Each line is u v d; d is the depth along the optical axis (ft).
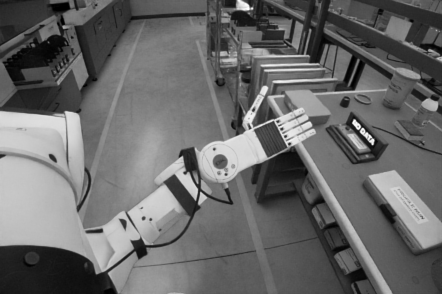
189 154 1.423
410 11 3.874
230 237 4.463
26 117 0.666
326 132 2.885
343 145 2.633
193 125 7.331
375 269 1.556
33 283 0.236
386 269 1.544
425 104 2.775
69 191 0.468
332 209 2.062
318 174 2.344
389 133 2.868
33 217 0.320
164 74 10.149
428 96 3.738
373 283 1.526
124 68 10.680
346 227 1.863
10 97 4.149
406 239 1.682
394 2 4.186
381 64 4.758
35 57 4.154
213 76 10.026
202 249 4.255
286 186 5.005
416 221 1.708
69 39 7.496
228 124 7.396
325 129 2.933
